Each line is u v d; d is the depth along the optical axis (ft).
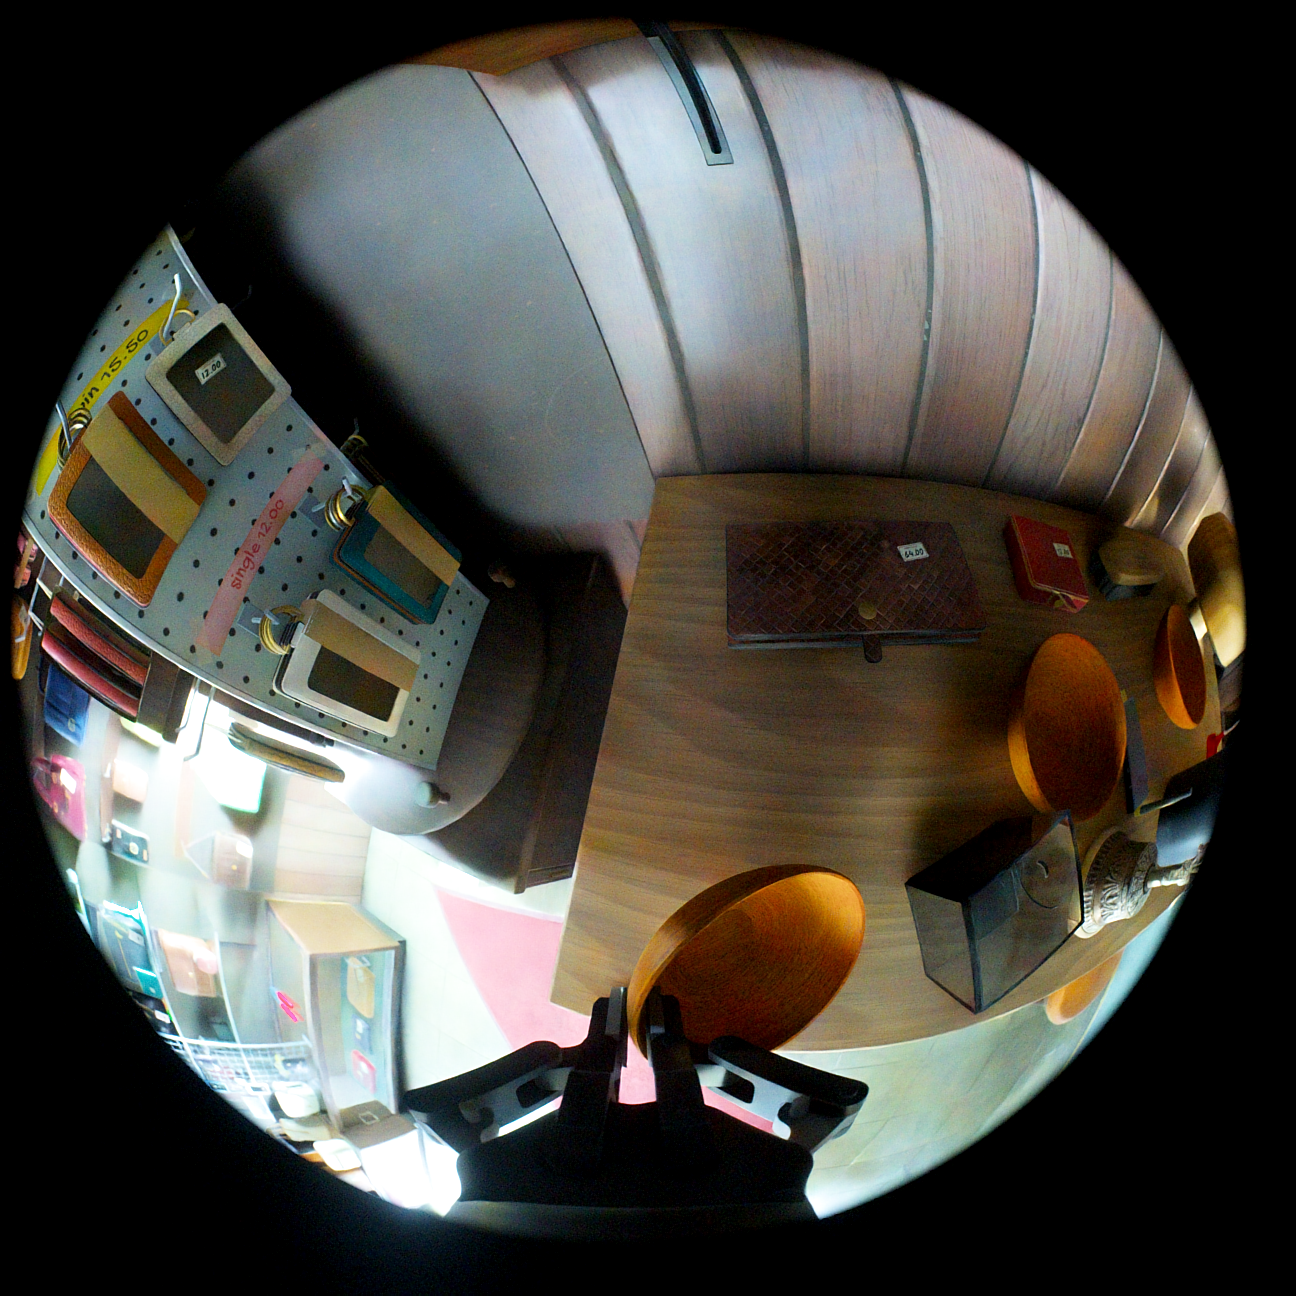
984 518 0.767
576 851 1.554
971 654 0.650
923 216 0.249
